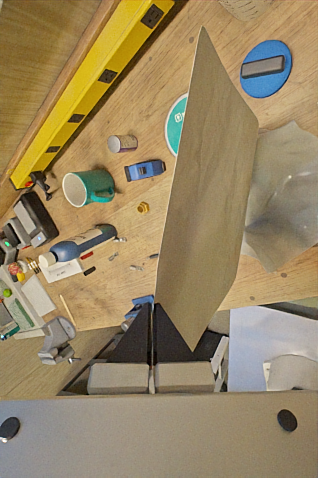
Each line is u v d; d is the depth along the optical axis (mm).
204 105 122
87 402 82
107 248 684
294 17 309
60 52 395
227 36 354
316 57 312
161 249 126
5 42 334
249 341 657
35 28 337
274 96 350
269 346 628
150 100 453
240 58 355
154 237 575
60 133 516
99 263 731
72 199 552
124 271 682
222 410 82
